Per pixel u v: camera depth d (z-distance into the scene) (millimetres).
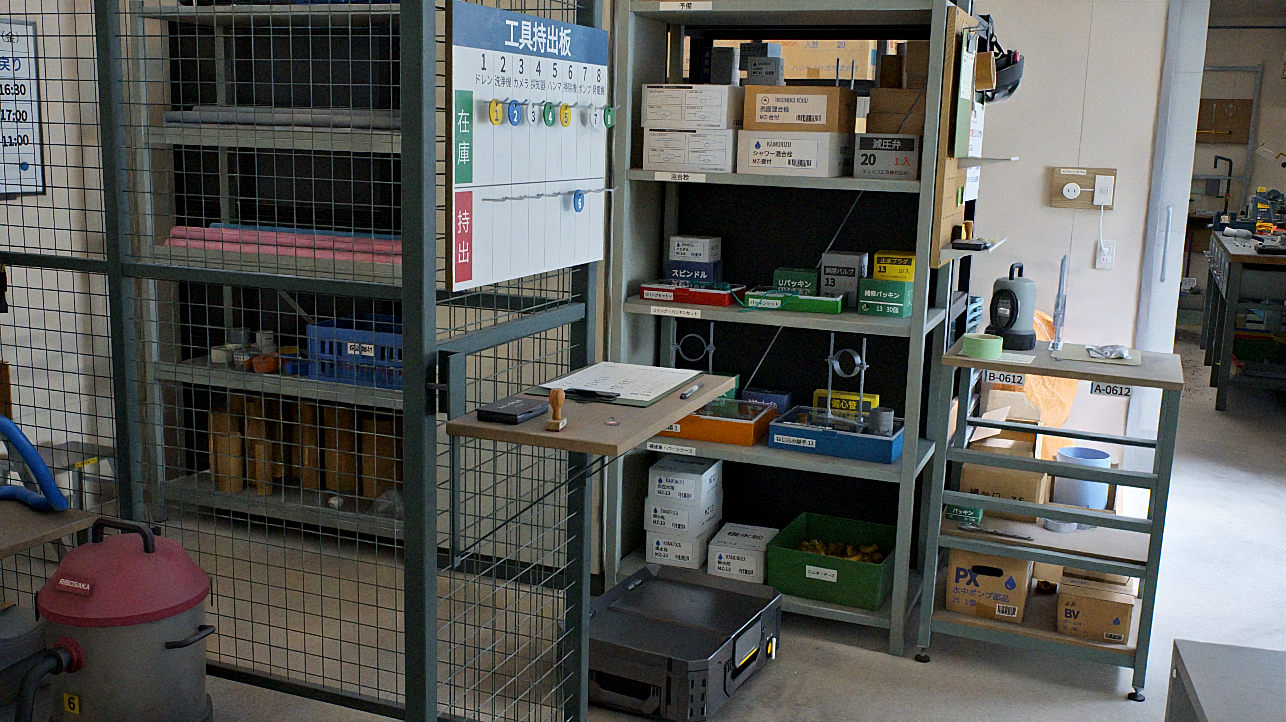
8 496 3087
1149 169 5037
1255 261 6485
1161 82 4969
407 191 1854
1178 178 5104
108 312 4479
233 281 2773
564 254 2285
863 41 4789
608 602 3306
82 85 4275
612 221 3586
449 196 1897
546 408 2045
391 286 2620
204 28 4522
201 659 2751
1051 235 5218
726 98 3406
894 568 3382
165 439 4807
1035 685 3259
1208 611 3808
